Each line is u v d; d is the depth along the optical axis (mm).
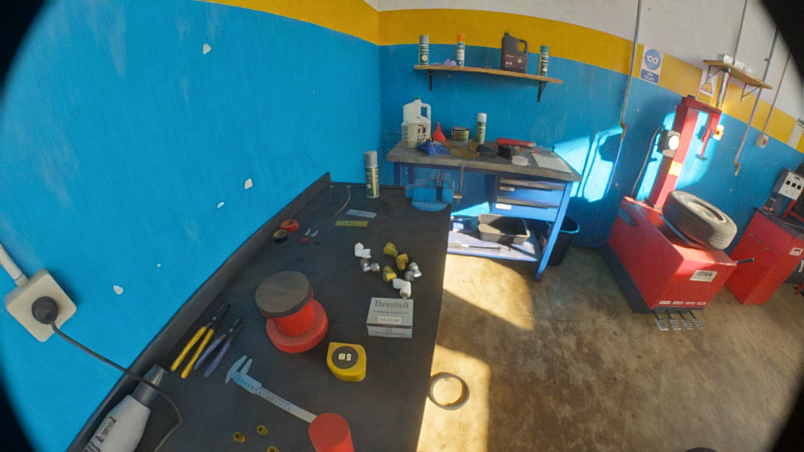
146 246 388
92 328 257
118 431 205
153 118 357
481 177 2048
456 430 986
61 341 195
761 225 1084
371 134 1766
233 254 653
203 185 532
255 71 618
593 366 1168
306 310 470
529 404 1054
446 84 1698
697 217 980
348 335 509
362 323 537
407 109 1689
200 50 415
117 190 310
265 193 788
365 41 1362
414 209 961
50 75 141
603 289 1678
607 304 1548
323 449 110
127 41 244
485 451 886
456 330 1487
